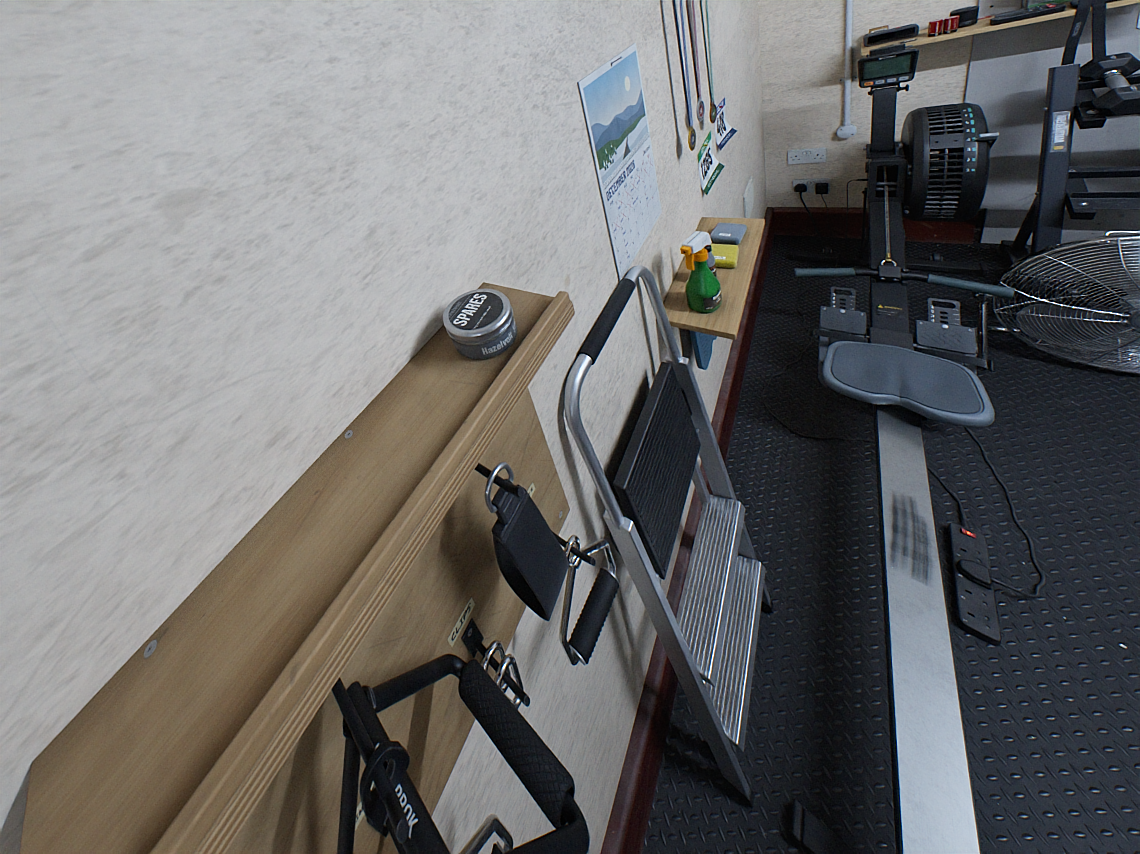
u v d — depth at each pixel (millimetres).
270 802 280
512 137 502
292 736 187
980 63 1551
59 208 211
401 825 201
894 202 1545
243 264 278
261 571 253
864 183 1963
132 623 237
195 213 256
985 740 797
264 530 279
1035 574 950
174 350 249
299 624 219
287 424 302
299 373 308
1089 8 1255
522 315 385
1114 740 753
